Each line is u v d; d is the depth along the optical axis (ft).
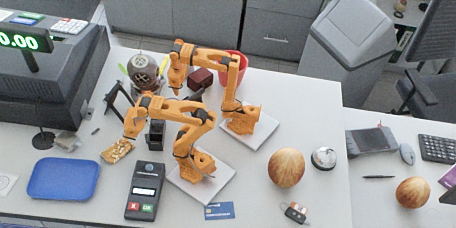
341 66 6.559
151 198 3.377
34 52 3.376
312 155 4.011
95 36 3.999
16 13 3.850
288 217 3.621
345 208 3.780
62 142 3.537
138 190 3.383
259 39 8.681
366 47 6.235
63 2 9.078
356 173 4.735
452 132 5.406
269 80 4.562
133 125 3.172
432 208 4.642
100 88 4.074
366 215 4.432
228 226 3.470
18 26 2.911
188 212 3.478
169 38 8.961
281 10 8.031
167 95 4.176
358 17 6.303
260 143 3.979
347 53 6.379
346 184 3.937
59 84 3.310
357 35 6.302
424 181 4.276
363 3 6.268
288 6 7.944
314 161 3.971
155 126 3.709
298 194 3.776
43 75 3.257
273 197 3.711
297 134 4.186
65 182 3.422
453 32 6.656
